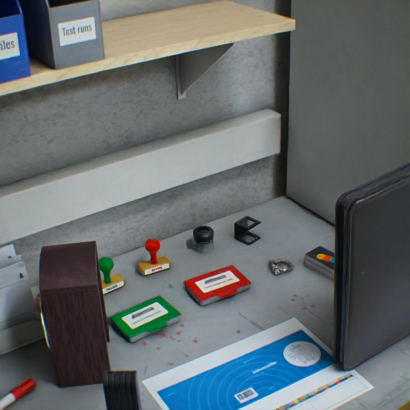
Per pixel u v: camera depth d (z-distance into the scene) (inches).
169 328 48.80
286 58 61.28
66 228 55.71
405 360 44.72
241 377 44.09
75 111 51.67
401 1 45.49
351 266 39.04
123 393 33.90
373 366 44.40
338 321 42.49
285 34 60.02
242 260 56.13
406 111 48.53
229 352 46.30
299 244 57.93
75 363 42.73
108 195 54.29
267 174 66.13
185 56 53.73
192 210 62.64
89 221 56.72
